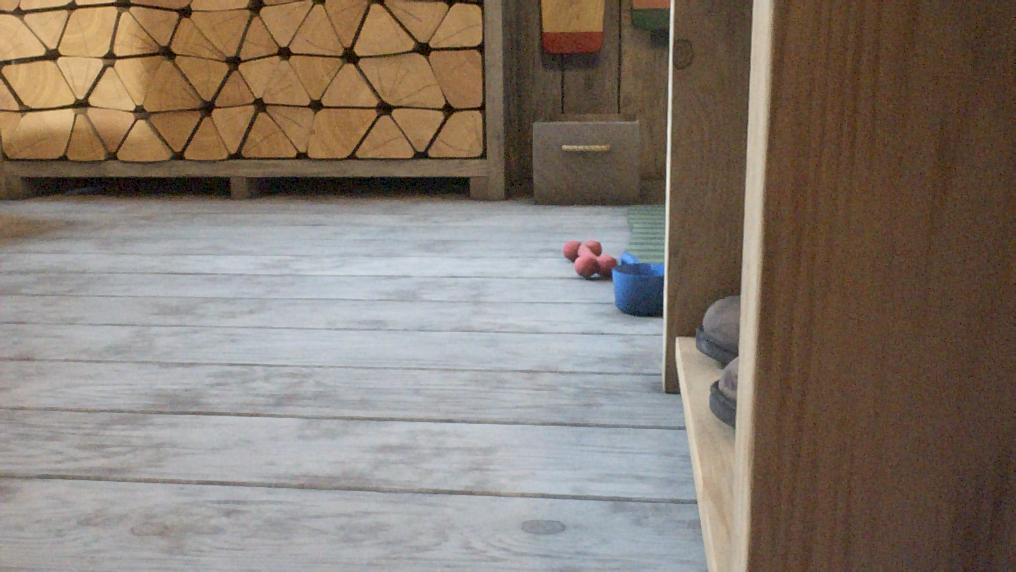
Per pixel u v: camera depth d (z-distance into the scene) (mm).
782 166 260
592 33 2320
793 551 285
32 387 951
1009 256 258
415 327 1142
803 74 254
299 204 2117
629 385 930
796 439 277
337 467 755
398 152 2132
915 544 280
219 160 2195
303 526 661
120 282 1400
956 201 257
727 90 837
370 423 845
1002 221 256
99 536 651
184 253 1599
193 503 698
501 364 999
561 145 2018
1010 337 263
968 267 260
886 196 259
